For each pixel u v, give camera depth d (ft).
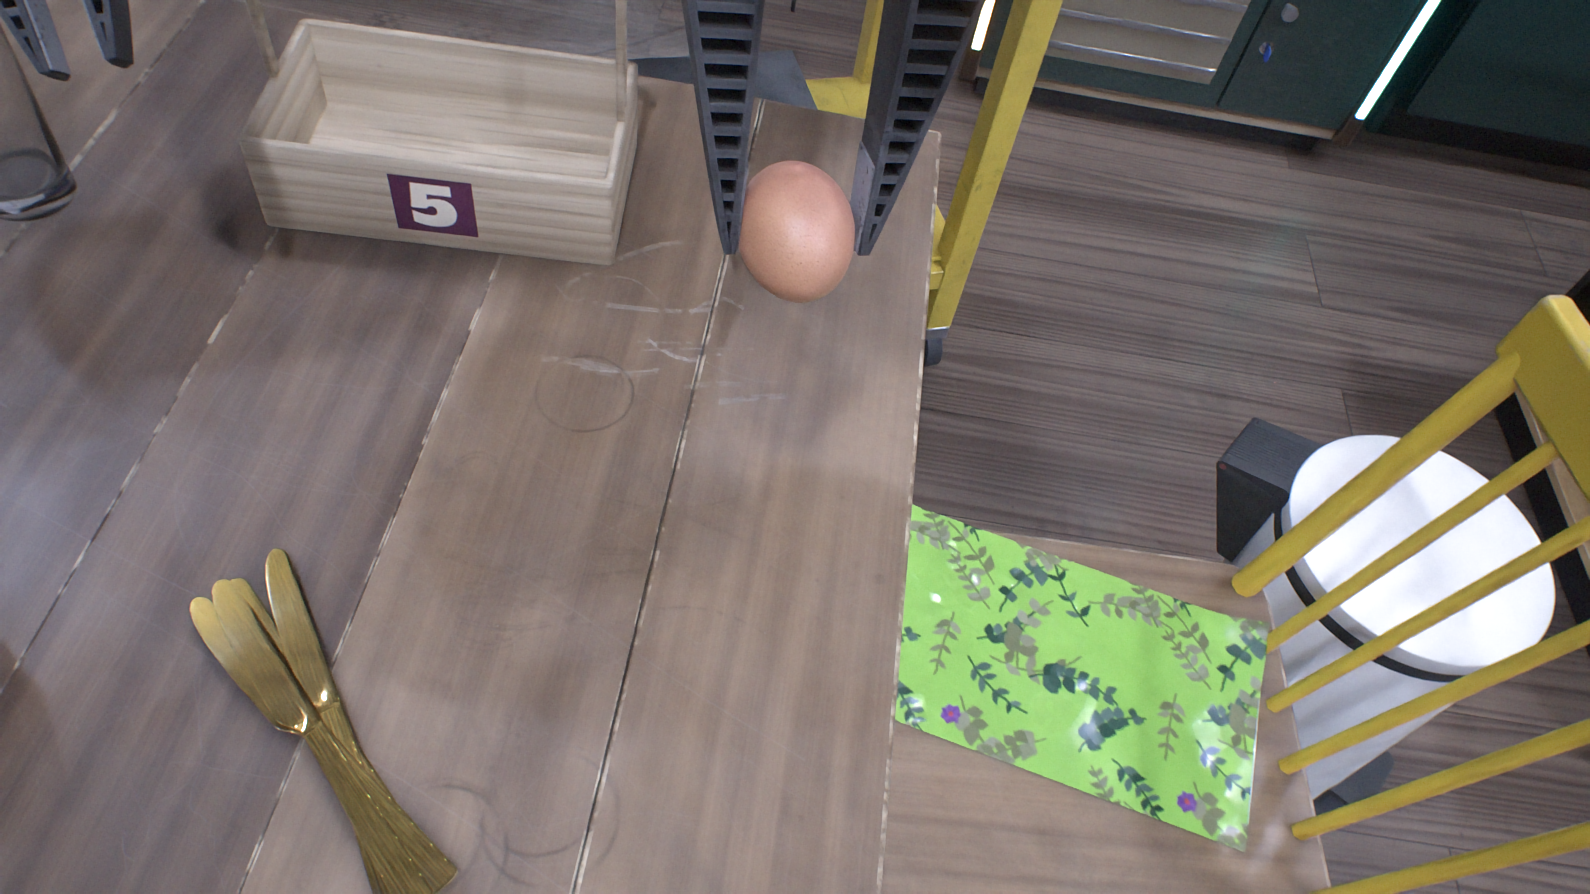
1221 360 5.947
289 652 1.813
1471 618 3.437
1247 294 6.276
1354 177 7.041
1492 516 3.682
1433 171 7.187
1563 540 2.425
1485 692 4.956
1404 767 4.691
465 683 1.841
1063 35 6.531
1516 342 2.578
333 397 2.136
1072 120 7.009
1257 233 6.598
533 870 1.685
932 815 2.814
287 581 1.881
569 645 1.903
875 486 2.177
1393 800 2.650
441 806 1.723
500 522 2.025
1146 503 5.326
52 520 1.916
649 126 2.713
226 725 1.752
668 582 1.997
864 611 2.014
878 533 2.115
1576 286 5.440
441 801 1.727
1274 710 3.103
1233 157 7.000
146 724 1.738
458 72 2.507
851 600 2.024
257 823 1.674
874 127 1.338
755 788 1.801
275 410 2.103
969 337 5.809
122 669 1.783
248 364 2.156
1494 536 3.631
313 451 2.061
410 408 2.144
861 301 2.462
